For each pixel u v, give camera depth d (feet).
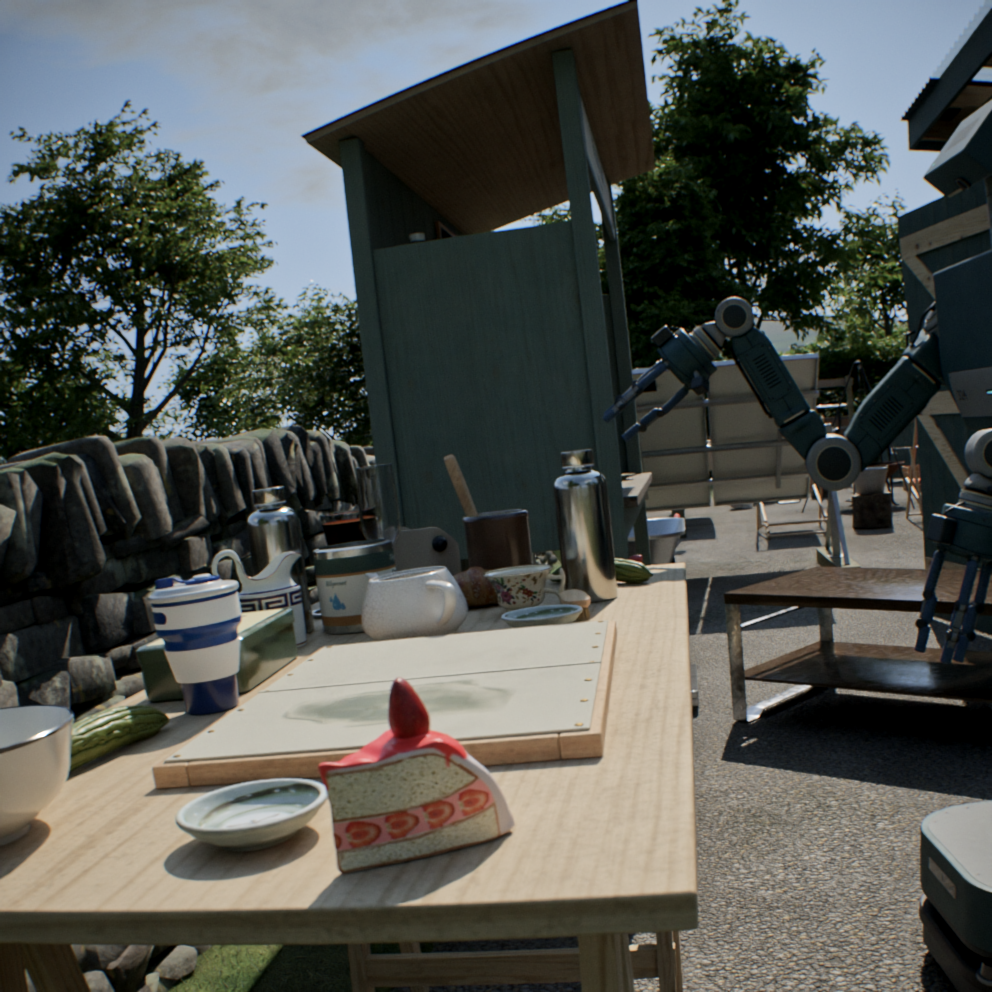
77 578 6.827
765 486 24.026
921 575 11.547
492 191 9.781
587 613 4.372
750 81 81.371
